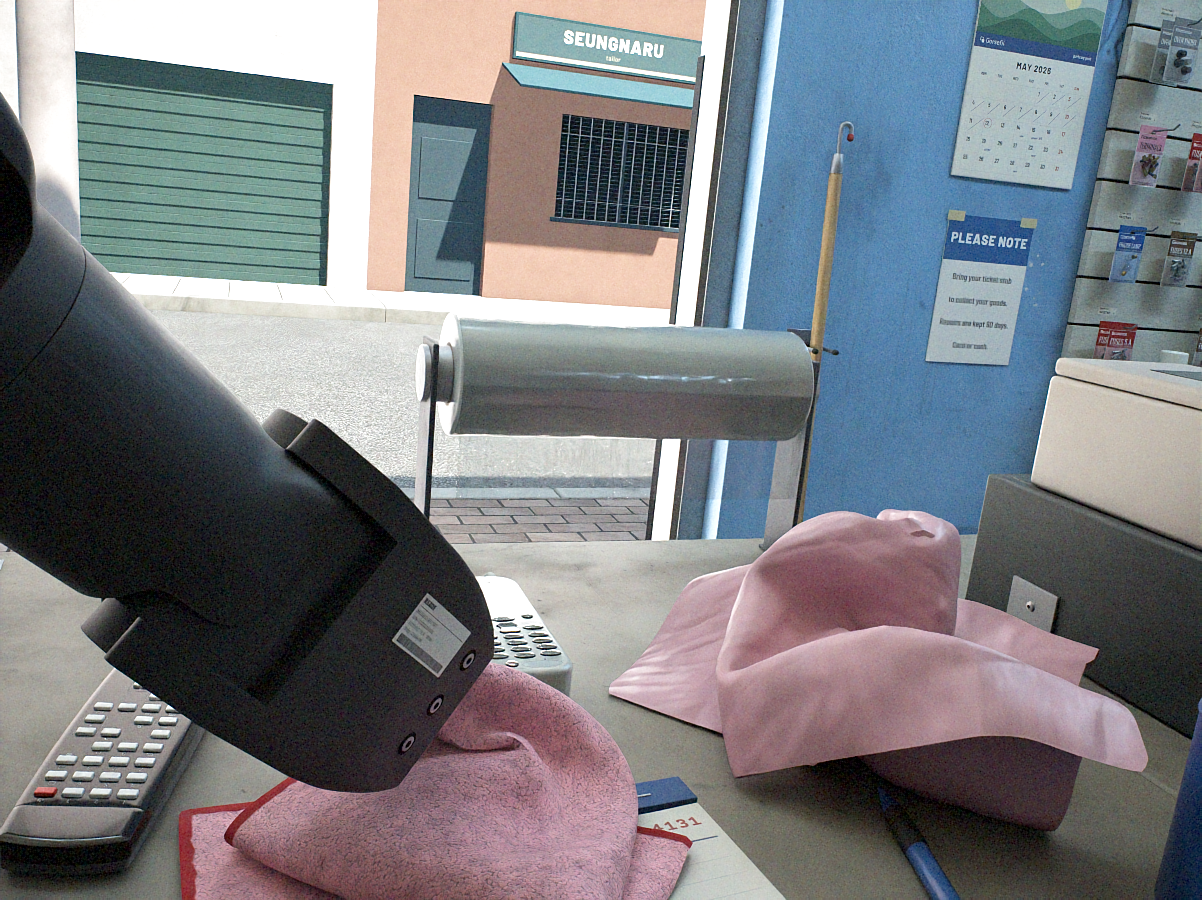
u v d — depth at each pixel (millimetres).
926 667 424
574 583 696
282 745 291
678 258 2236
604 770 404
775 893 376
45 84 3087
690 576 732
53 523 233
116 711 436
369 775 325
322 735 301
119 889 360
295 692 288
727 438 724
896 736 422
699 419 694
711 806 447
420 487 678
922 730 415
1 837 359
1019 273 2126
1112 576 602
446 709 353
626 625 634
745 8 1867
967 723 402
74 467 226
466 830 350
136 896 358
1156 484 583
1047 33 2002
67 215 3210
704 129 2125
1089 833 454
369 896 336
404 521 299
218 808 407
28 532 235
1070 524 632
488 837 352
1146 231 2108
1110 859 436
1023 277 2132
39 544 239
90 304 224
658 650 576
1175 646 561
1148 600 578
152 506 242
